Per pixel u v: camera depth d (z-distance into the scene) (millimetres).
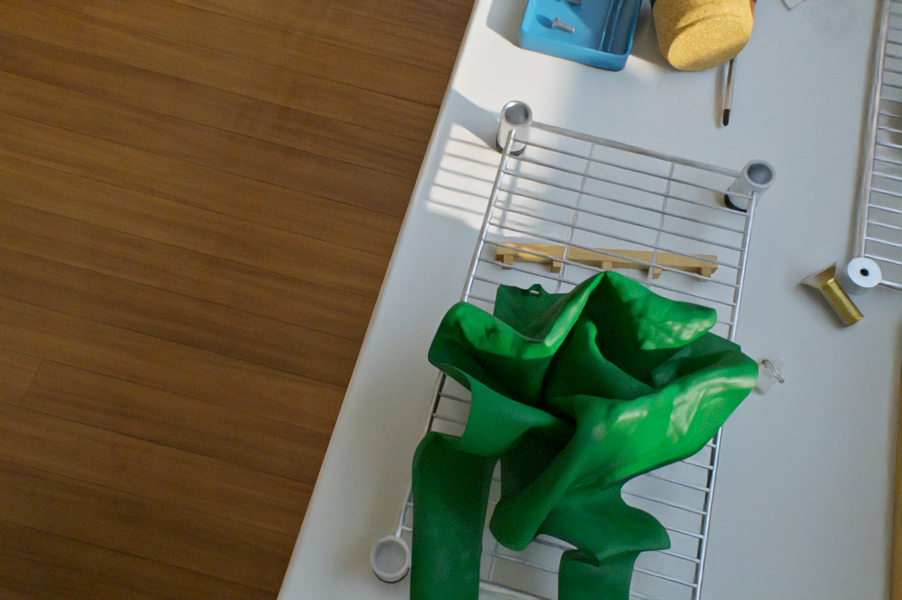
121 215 1506
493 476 584
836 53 792
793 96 771
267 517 1320
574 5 795
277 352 1424
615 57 752
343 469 619
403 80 1652
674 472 632
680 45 733
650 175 686
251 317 1445
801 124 760
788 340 679
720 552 612
